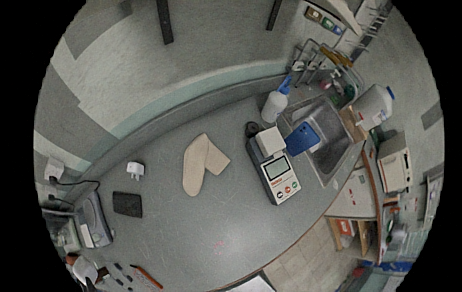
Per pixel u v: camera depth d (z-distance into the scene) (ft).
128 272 0.562
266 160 1.227
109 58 0.302
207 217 1.096
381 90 0.859
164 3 0.257
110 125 0.686
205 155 1.189
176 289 0.682
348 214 2.674
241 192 1.229
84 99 0.302
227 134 1.415
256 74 1.347
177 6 0.329
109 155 0.855
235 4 0.469
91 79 0.274
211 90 1.230
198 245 0.976
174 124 1.273
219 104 1.443
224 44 0.786
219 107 1.499
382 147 1.837
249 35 0.788
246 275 0.906
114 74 0.419
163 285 0.660
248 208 1.184
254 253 1.019
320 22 0.739
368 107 1.215
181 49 0.640
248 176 1.294
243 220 1.135
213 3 0.413
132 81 0.583
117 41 0.263
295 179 1.190
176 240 0.950
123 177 1.035
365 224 2.249
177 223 1.019
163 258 0.831
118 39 0.259
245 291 0.919
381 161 1.616
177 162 1.227
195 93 1.138
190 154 1.161
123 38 0.281
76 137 0.368
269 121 1.514
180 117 1.237
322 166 1.973
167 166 1.193
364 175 1.965
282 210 1.217
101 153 0.781
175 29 0.474
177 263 0.847
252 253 1.017
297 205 1.255
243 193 1.229
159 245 0.882
